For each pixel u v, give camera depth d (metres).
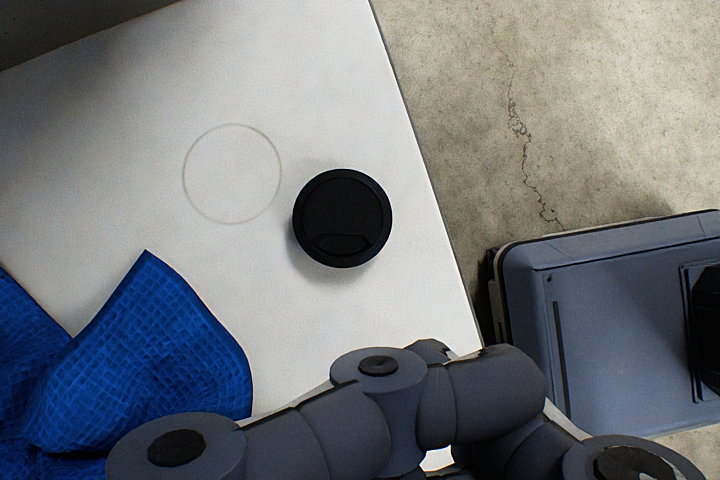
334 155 0.307
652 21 1.184
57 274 0.309
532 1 1.192
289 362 0.304
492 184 1.181
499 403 0.074
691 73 1.177
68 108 0.312
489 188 1.181
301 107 0.309
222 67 0.311
